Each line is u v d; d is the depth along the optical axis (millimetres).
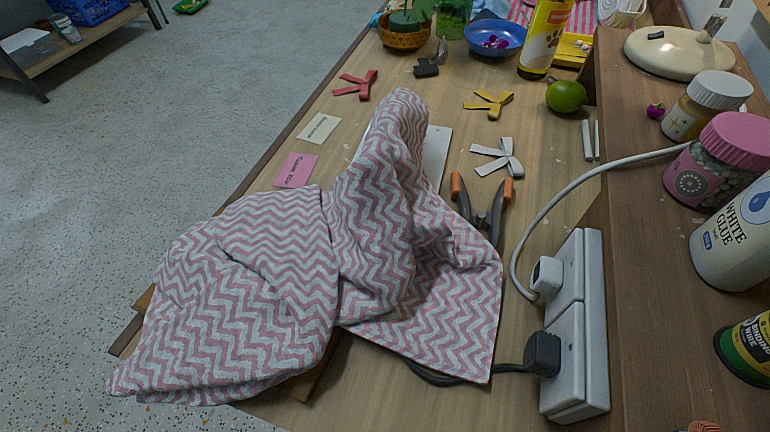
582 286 320
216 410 1118
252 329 350
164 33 2752
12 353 1243
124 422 1103
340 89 703
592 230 355
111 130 2013
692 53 457
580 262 335
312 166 570
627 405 233
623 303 277
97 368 1205
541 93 683
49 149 1923
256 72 2365
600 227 363
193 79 2329
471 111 653
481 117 641
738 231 255
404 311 406
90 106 2165
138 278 1417
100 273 1435
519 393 360
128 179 1766
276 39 2648
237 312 358
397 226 372
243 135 1959
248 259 375
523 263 453
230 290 365
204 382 340
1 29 2350
